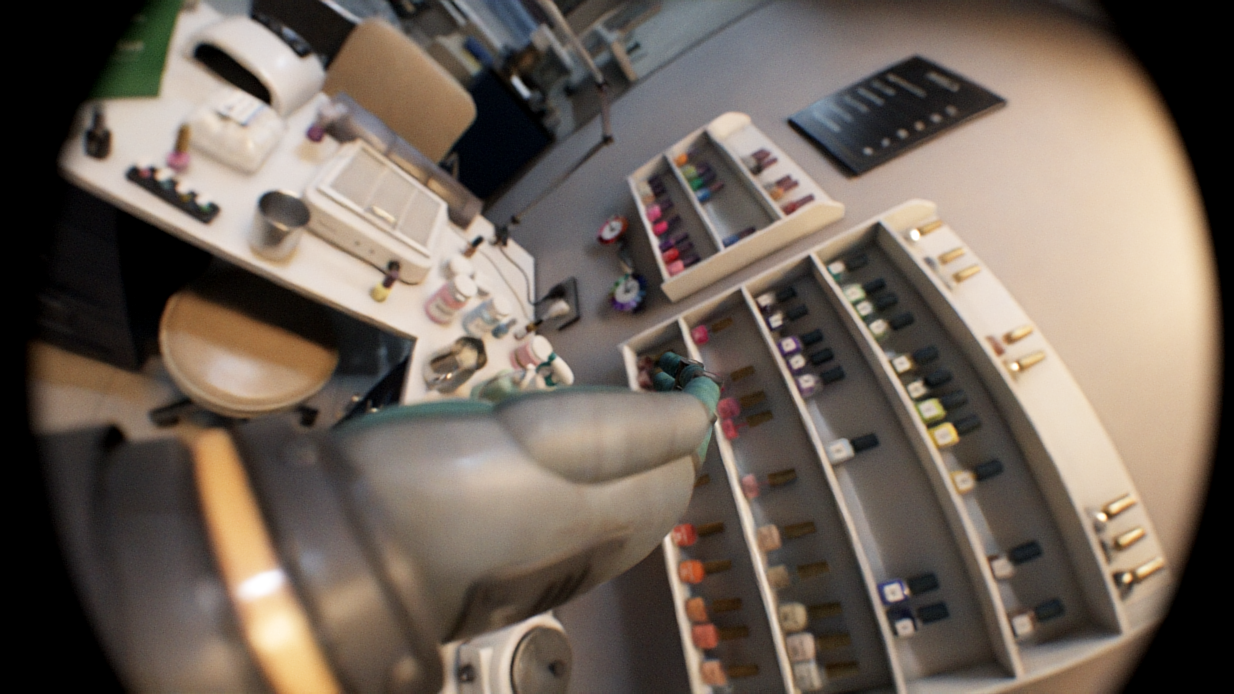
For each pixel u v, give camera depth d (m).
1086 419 0.239
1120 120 0.253
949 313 0.351
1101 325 0.254
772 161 0.614
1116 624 0.132
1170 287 0.192
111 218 0.205
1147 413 0.194
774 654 0.350
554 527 0.053
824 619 0.338
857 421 0.409
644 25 1.614
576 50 0.462
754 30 0.947
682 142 0.779
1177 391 0.171
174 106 0.241
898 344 0.409
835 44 0.702
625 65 1.212
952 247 0.400
